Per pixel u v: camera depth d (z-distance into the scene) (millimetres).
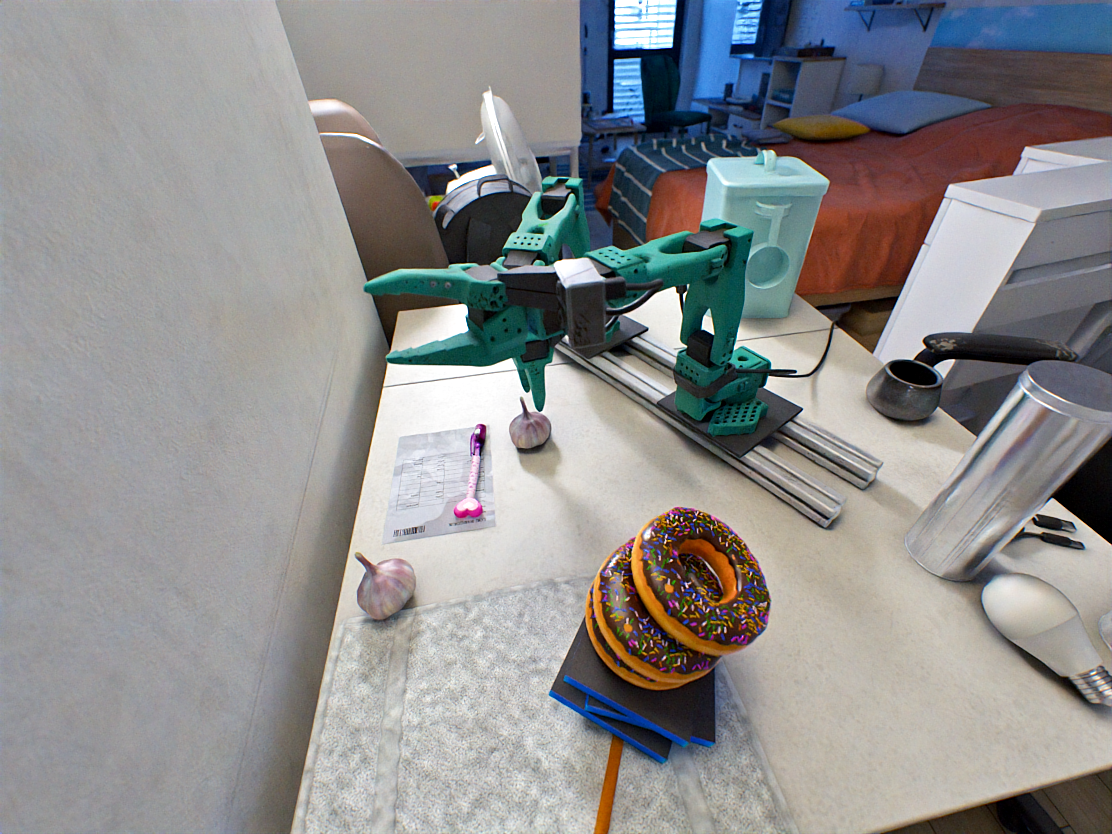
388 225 957
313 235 639
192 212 382
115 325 289
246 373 427
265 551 417
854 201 1812
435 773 355
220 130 442
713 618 296
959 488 424
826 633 430
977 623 433
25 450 226
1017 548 491
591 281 267
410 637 434
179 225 363
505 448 629
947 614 440
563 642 426
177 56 392
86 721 237
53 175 262
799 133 2616
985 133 2104
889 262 1863
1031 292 1053
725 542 351
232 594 363
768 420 601
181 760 292
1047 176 1075
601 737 369
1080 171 1099
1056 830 794
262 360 458
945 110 2466
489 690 397
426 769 357
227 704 340
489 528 530
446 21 1857
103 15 316
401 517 545
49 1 276
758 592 327
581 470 594
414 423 674
